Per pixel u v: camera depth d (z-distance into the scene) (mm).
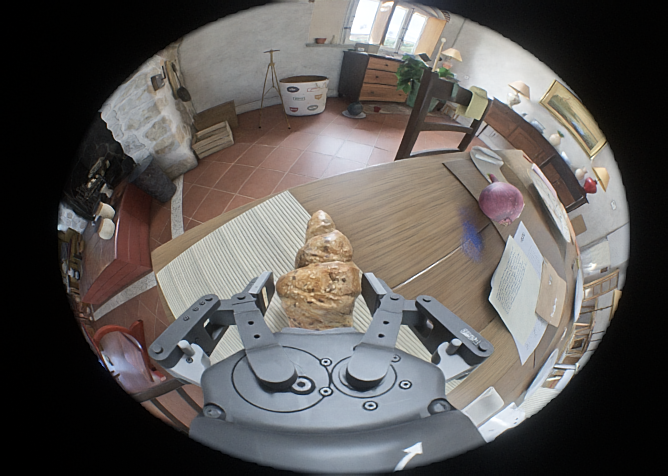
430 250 181
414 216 195
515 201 149
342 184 200
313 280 109
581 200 307
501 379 106
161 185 769
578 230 866
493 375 113
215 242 152
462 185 233
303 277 110
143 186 617
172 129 608
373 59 909
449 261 179
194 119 960
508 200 154
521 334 142
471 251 188
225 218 167
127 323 440
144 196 788
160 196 819
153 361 384
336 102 1696
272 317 134
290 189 190
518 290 170
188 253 143
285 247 161
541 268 195
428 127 377
